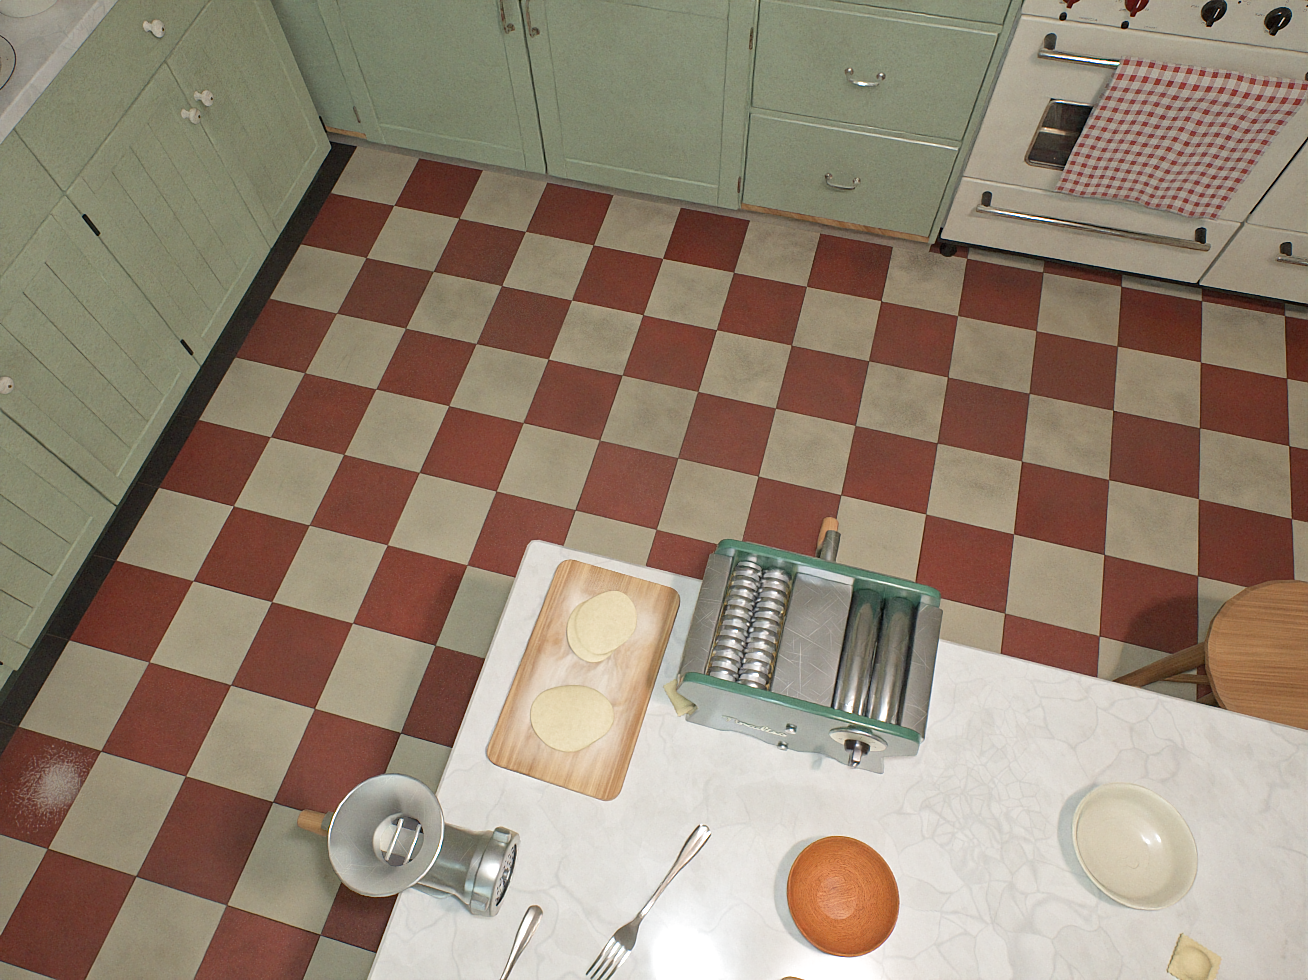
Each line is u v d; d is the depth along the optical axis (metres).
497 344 2.433
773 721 1.033
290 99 2.415
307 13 2.320
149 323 2.091
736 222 2.603
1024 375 2.342
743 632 1.034
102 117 1.838
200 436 2.327
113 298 1.980
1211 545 2.117
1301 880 1.047
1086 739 1.123
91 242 1.881
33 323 1.798
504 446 2.290
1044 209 2.226
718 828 1.088
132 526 2.217
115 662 2.063
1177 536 2.129
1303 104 1.847
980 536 2.143
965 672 1.164
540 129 2.428
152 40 1.918
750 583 1.061
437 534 2.184
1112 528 2.143
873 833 1.080
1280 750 1.111
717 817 1.093
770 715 1.015
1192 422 2.265
